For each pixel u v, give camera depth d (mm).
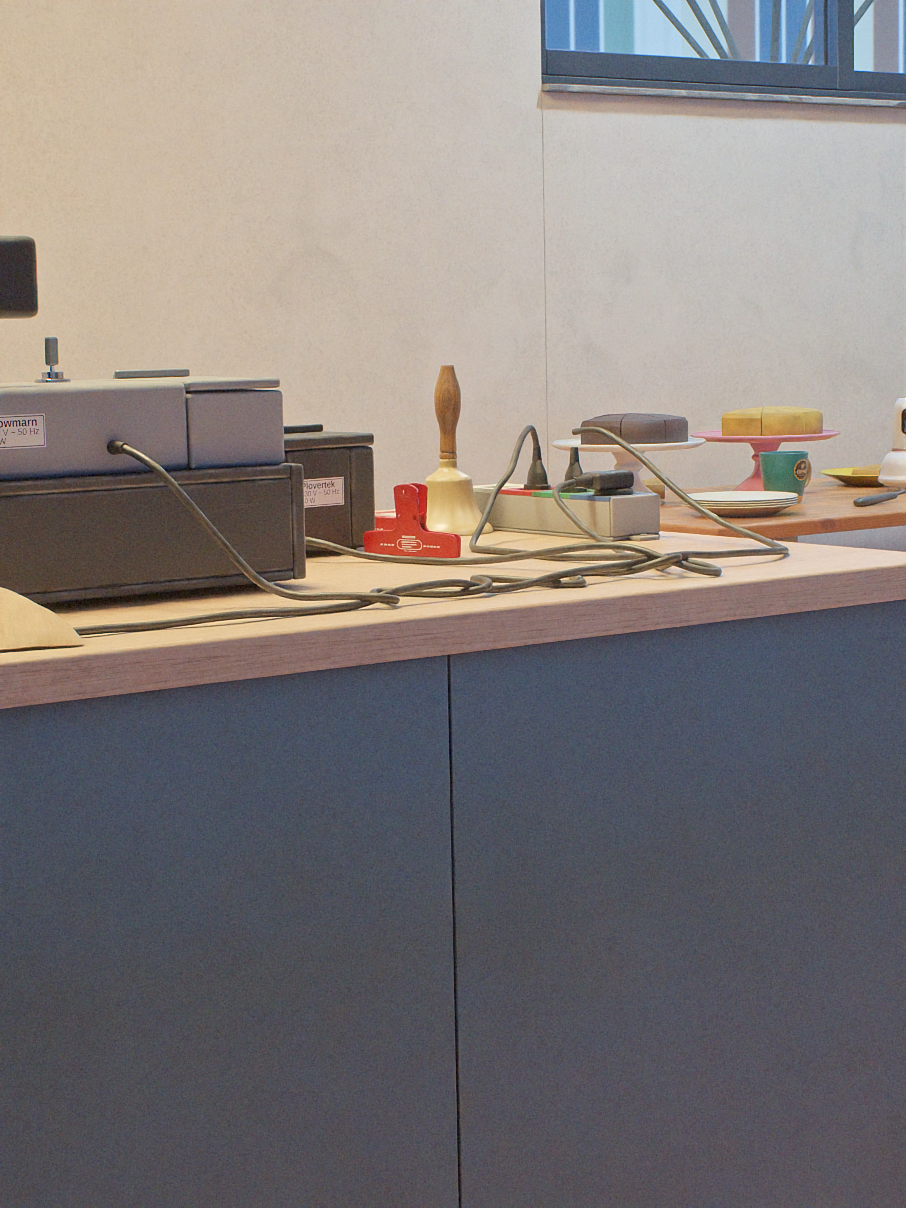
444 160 4520
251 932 1677
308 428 2217
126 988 1622
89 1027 1608
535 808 1816
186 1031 1652
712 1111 1949
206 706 1641
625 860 1873
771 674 1948
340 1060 1730
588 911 1855
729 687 1922
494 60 4569
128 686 1581
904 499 4472
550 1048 1844
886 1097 2067
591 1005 1864
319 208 4367
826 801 1996
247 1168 1690
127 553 1818
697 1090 1937
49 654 1554
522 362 4665
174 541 1841
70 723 1581
